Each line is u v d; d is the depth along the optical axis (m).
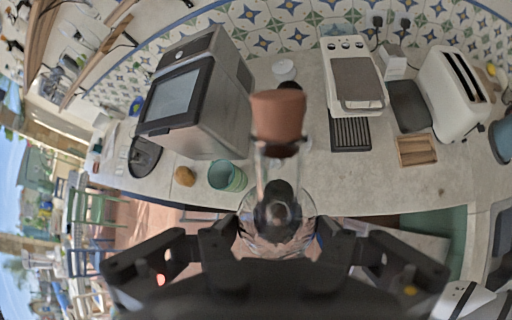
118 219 2.175
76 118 1.426
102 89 0.945
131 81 0.897
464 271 0.204
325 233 0.106
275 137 0.065
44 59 0.511
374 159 0.448
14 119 1.033
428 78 0.339
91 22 0.440
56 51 0.504
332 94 0.323
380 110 0.261
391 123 0.452
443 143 0.348
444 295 0.116
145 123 0.420
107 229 2.253
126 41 0.609
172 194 0.682
